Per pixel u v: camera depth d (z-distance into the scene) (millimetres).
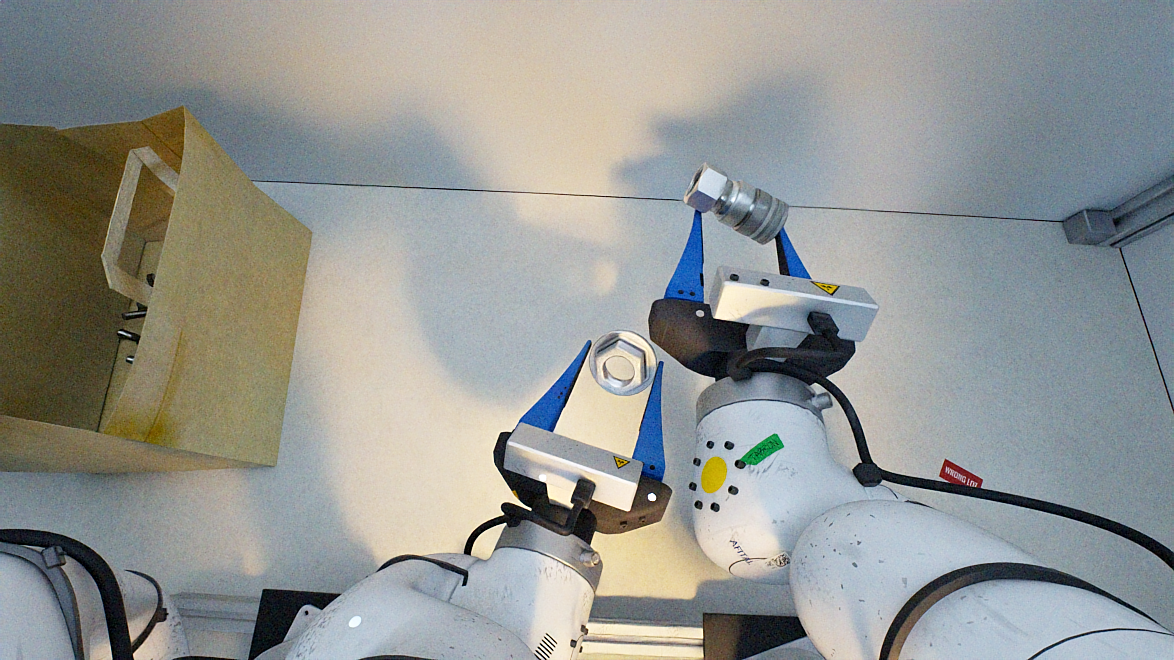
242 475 602
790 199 721
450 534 584
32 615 151
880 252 713
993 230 728
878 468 284
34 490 592
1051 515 599
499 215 724
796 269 412
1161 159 598
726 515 261
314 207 724
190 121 482
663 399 640
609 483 324
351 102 582
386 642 216
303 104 588
